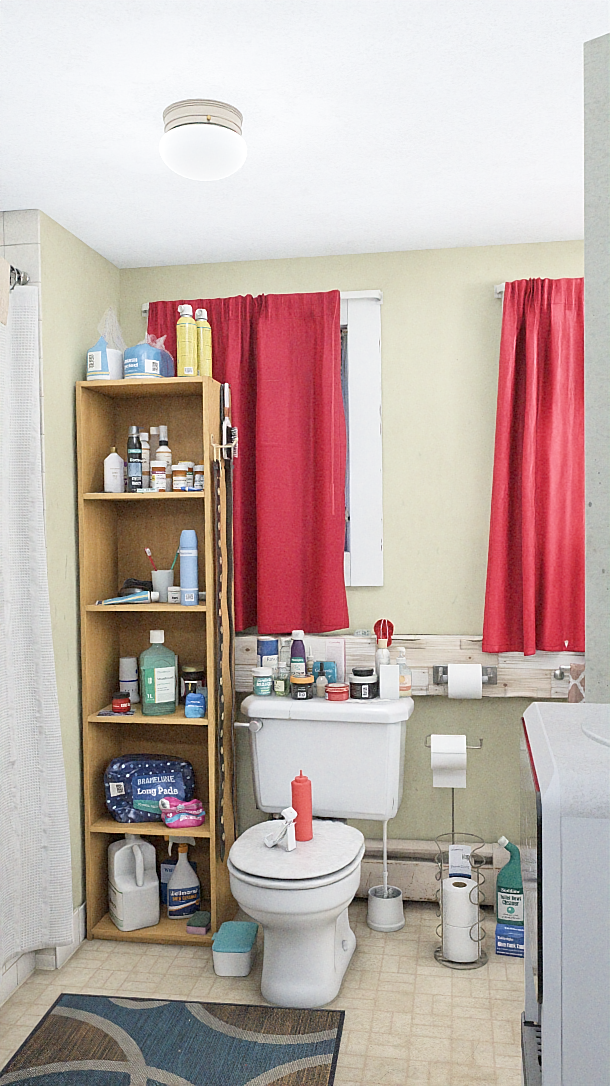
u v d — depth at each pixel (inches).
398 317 116.82
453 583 116.76
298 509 116.73
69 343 106.86
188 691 108.92
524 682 111.80
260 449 115.53
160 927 109.00
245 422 117.51
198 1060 83.50
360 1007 93.03
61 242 104.88
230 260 119.76
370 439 117.17
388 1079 80.98
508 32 64.51
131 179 91.16
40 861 98.23
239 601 116.68
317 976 93.50
